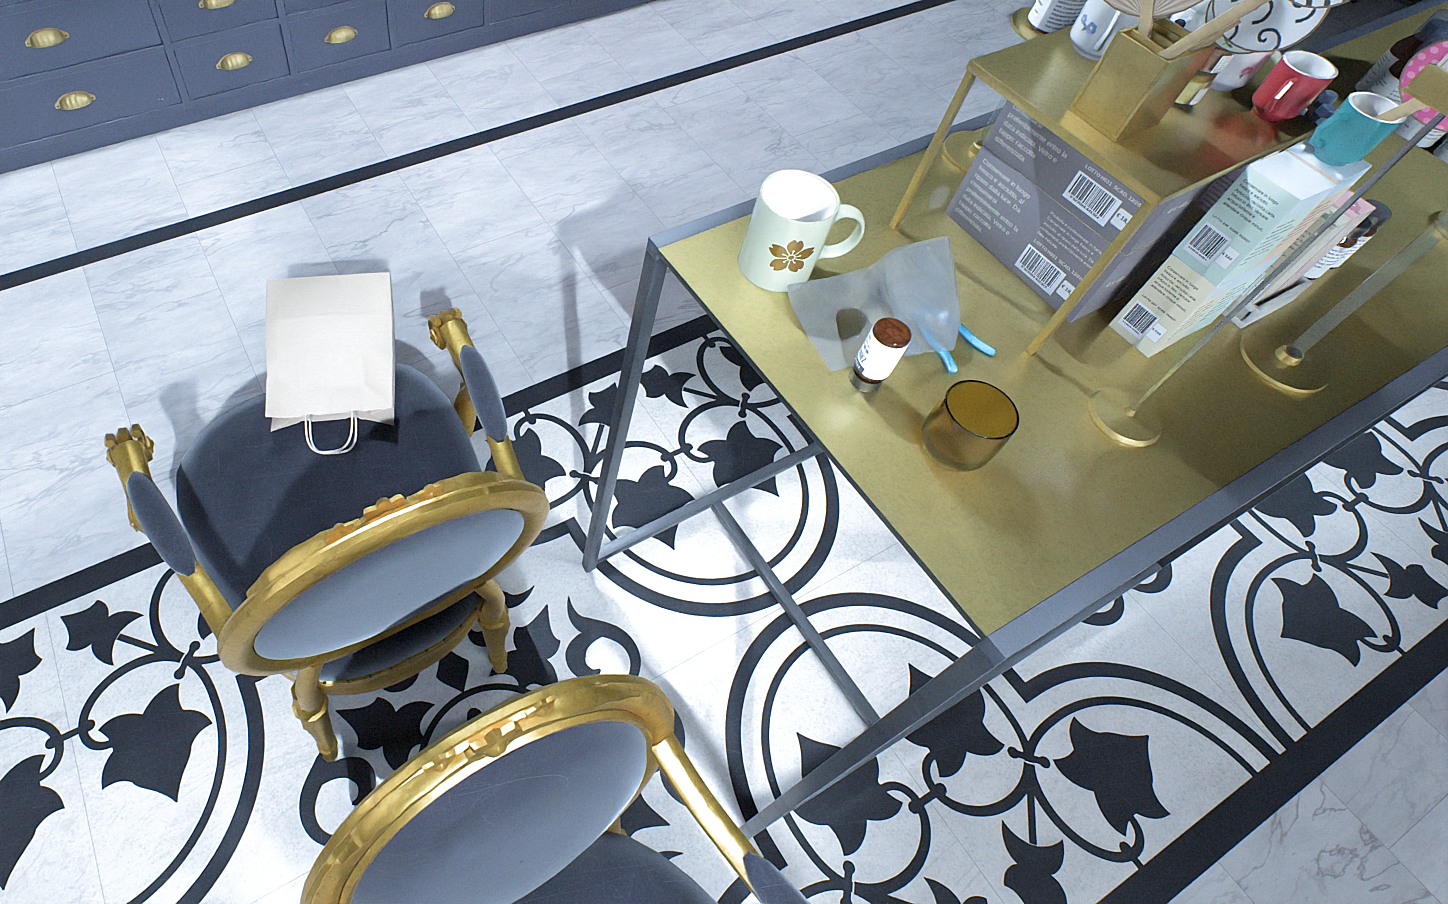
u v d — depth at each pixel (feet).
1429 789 5.859
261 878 5.294
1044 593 2.876
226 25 8.936
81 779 5.589
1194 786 5.814
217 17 8.831
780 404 7.605
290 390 5.243
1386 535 7.037
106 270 8.264
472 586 4.674
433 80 10.297
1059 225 3.501
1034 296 3.701
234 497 5.035
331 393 5.266
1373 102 2.884
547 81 10.371
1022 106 3.133
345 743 5.780
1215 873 5.502
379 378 5.255
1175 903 5.393
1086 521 3.047
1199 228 3.162
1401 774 5.911
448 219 8.864
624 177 9.364
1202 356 3.532
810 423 3.256
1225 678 6.269
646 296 4.054
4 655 6.047
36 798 5.514
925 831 5.587
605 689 3.009
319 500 5.046
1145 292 3.424
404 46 10.112
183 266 8.333
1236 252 3.075
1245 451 3.254
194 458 5.268
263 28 9.151
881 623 6.424
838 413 3.289
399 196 9.046
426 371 7.678
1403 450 7.558
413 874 2.973
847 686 5.943
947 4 11.792
